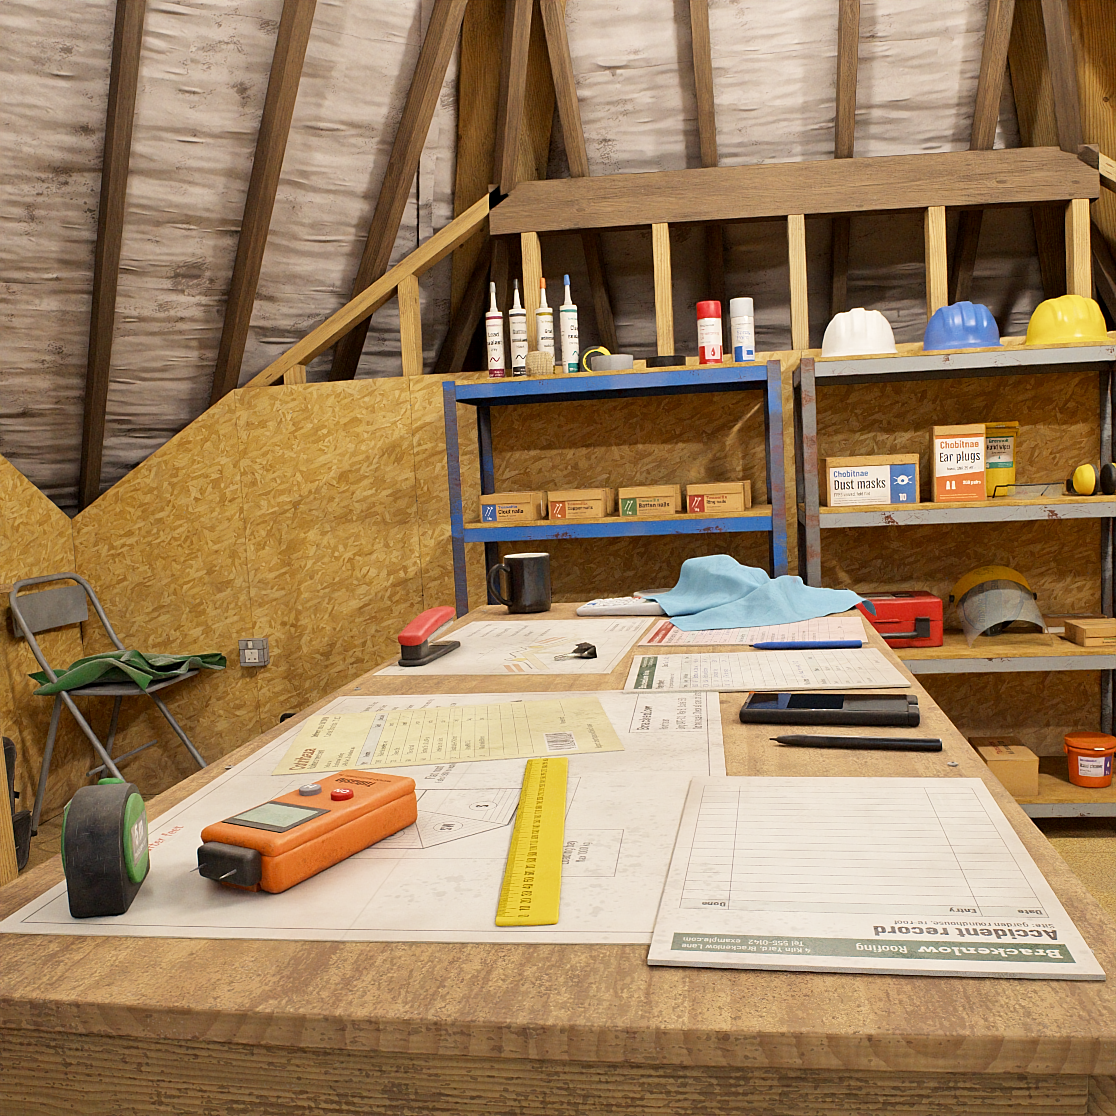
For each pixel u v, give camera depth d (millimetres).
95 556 3465
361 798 677
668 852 645
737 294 3578
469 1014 465
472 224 3164
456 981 496
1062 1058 418
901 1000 455
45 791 3278
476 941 536
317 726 1018
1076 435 2937
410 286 3215
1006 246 3325
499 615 1747
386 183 3101
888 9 2767
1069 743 2744
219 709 3447
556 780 798
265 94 2755
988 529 3001
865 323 2721
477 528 2833
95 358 3055
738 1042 440
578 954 518
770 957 495
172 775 3500
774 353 3049
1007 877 572
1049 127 2975
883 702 948
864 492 2732
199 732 3467
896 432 3016
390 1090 501
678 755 858
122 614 3470
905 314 3573
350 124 2922
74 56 2470
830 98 2989
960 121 3007
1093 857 2561
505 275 3390
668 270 3086
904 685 1059
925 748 833
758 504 3100
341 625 3348
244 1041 478
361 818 670
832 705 946
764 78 2954
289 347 3459
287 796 688
